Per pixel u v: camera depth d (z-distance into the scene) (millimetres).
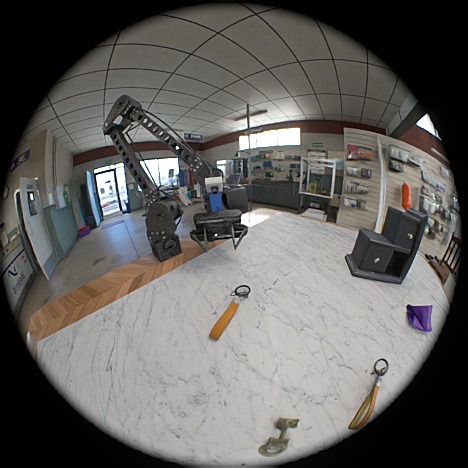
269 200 4592
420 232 108
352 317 170
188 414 64
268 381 112
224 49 663
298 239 499
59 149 1096
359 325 147
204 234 296
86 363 70
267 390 99
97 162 3228
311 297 245
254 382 113
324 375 96
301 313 214
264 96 2086
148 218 344
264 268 352
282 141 3955
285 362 135
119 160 3953
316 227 611
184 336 184
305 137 3295
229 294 276
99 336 135
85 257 1680
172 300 257
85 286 245
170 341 171
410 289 135
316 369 110
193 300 260
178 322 209
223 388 107
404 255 174
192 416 62
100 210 4017
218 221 306
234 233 313
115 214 4618
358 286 237
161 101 1919
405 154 592
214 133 5118
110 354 114
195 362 143
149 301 247
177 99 2017
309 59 567
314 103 1883
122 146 286
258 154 4543
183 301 256
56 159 1079
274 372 124
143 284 297
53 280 892
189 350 161
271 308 235
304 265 349
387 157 958
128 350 135
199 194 5541
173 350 157
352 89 766
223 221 314
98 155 3142
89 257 1694
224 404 84
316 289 263
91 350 100
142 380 96
